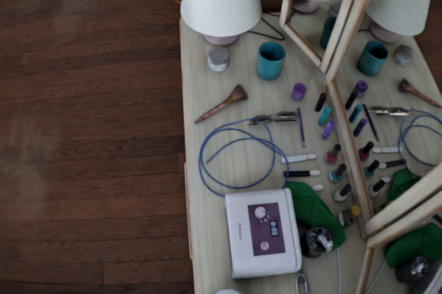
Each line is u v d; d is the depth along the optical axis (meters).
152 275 1.509
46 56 2.103
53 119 1.881
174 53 2.102
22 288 1.443
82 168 1.745
